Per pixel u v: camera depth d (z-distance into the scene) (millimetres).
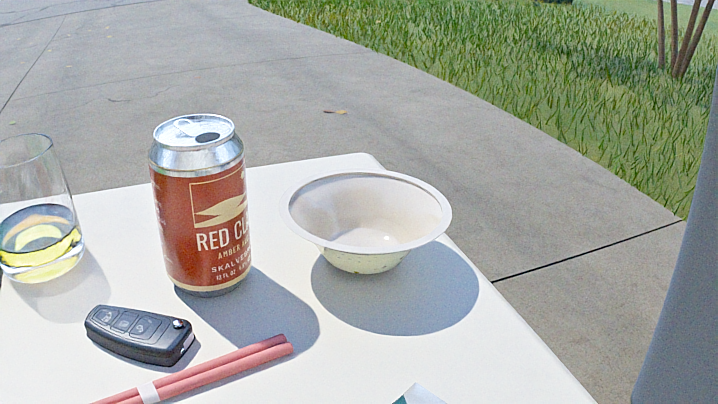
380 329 386
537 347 368
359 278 435
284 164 601
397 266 449
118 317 365
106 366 343
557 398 327
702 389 945
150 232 483
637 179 2248
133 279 425
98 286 415
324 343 373
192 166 350
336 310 402
